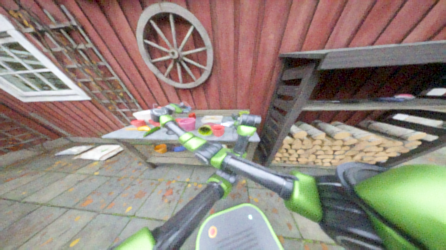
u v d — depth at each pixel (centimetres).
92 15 67.5
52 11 68.1
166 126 39.4
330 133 80.8
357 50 33.3
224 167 27.8
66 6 65.8
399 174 9.9
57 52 85.9
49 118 153.4
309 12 58.9
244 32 66.3
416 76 73.9
